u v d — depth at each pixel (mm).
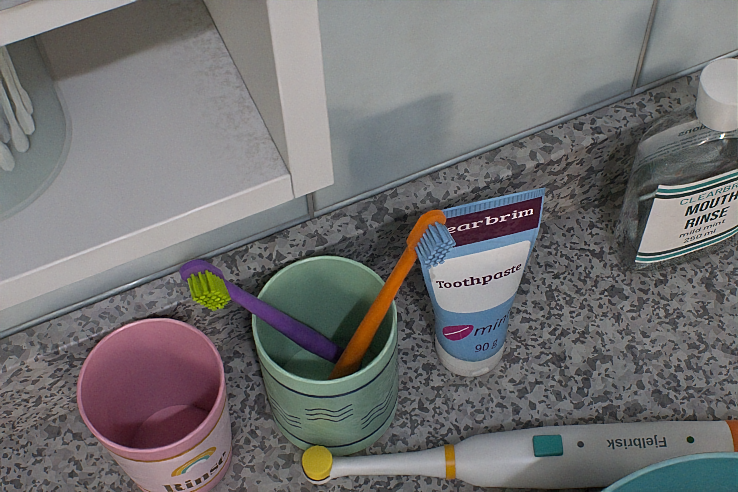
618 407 666
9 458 659
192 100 412
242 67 408
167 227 389
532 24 601
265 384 625
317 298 644
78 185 394
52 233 384
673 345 685
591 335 690
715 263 713
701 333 689
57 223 386
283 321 596
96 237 383
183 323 598
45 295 611
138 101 412
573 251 720
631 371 677
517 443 623
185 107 410
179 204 389
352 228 649
